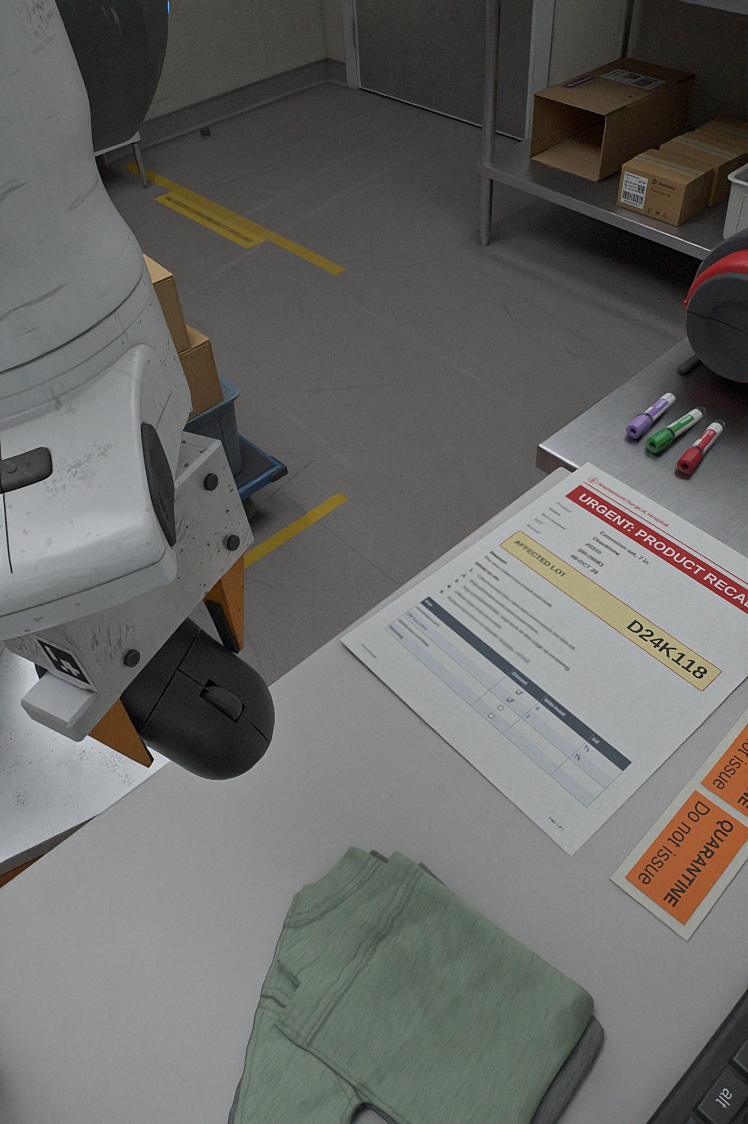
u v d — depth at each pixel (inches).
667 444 30.62
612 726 21.47
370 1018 16.57
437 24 131.58
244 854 19.76
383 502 78.25
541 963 16.67
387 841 19.79
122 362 8.44
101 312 8.13
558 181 97.61
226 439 68.75
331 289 104.67
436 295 102.32
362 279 105.90
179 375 9.75
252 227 117.44
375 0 138.23
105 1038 17.15
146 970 18.06
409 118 142.07
